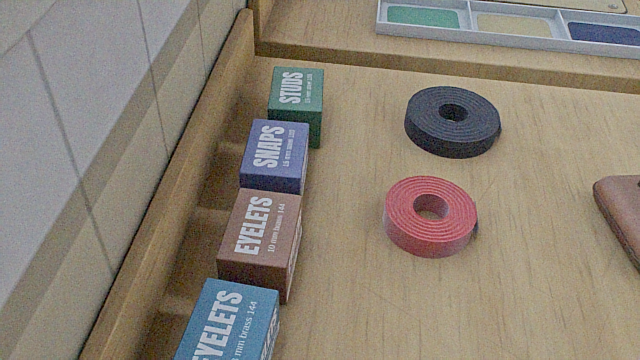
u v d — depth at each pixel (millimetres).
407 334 483
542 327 493
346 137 669
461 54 813
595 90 808
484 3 892
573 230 577
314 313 494
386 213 554
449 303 507
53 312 347
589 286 527
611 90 805
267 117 623
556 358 472
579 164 651
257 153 559
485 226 576
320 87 645
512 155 657
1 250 287
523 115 714
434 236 531
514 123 701
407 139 671
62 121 332
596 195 588
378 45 822
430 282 523
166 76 500
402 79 761
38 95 304
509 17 887
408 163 640
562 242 564
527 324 495
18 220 299
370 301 505
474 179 625
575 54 826
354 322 489
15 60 281
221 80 623
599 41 845
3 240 288
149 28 448
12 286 301
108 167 402
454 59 804
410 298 509
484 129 650
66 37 326
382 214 582
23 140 295
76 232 365
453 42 836
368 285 518
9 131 283
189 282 512
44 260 330
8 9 227
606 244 565
